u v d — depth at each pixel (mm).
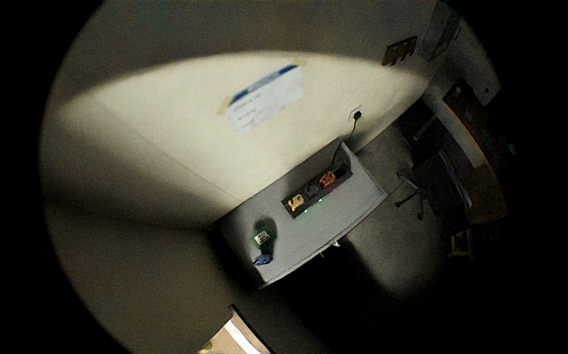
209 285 627
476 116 996
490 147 856
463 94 1070
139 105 250
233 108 398
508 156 788
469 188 1308
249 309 733
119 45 151
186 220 724
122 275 292
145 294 318
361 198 879
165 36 191
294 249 837
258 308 814
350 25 364
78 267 176
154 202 485
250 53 309
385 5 337
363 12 338
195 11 185
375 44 486
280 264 818
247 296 828
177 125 342
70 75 116
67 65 101
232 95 365
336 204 887
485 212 992
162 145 354
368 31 413
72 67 111
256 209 927
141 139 304
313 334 1098
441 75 1396
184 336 308
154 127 306
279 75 394
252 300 836
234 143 516
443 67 1304
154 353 182
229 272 871
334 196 902
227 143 497
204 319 438
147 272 386
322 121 742
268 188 957
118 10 109
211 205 756
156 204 500
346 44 423
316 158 982
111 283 241
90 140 214
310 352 773
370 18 367
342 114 807
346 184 914
